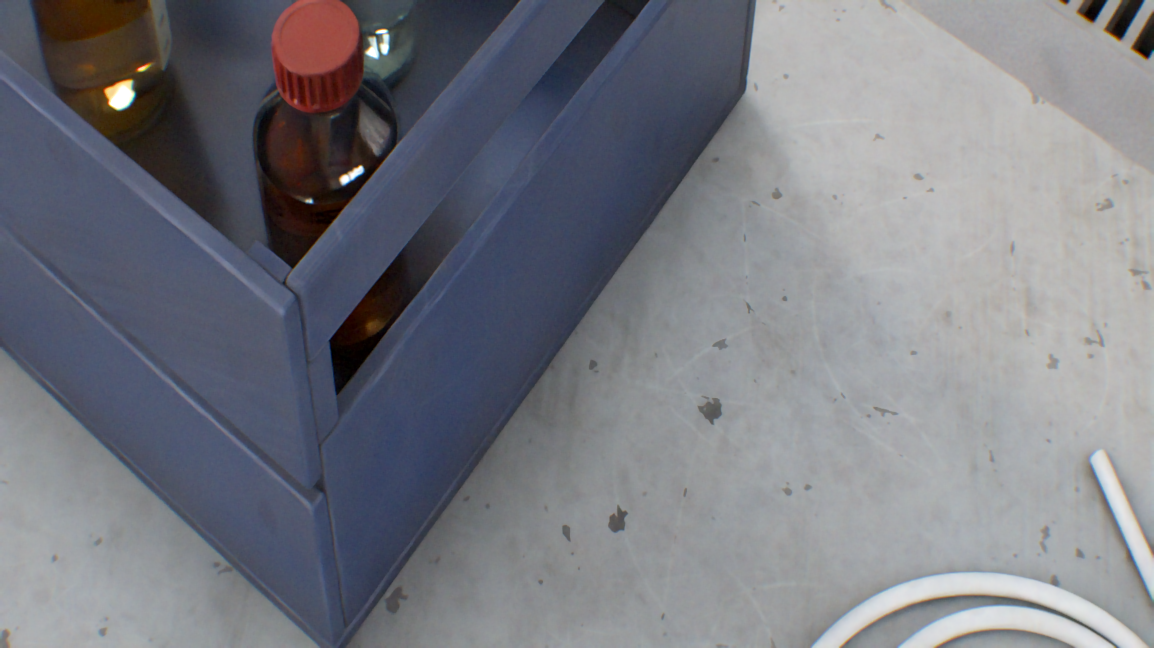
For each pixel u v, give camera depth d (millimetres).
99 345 600
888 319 703
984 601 635
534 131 742
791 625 628
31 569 633
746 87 769
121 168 510
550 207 622
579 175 634
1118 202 739
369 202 505
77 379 638
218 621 624
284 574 600
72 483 653
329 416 536
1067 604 627
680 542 646
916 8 1115
